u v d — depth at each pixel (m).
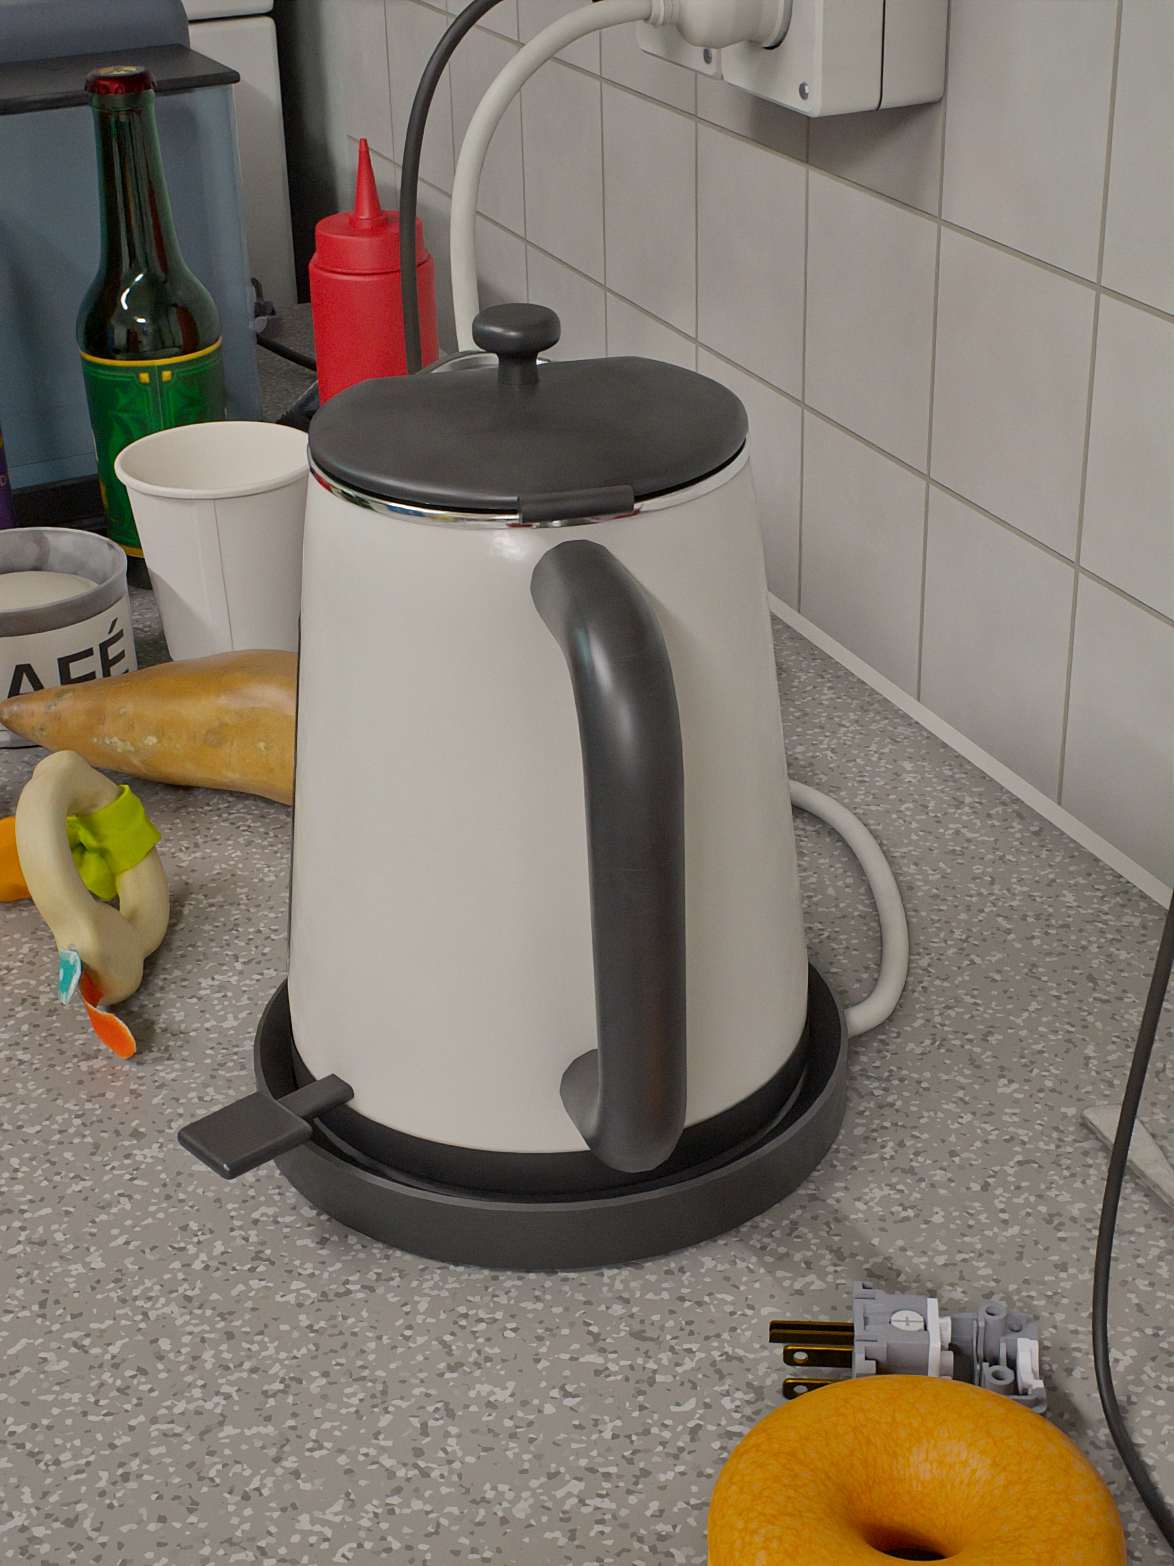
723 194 1.032
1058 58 0.790
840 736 0.953
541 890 0.628
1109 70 0.766
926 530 0.933
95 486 1.144
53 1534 0.581
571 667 0.556
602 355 1.189
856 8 0.828
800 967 0.698
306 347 1.431
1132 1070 0.589
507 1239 0.658
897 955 0.787
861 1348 0.595
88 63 1.128
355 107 1.456
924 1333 0.599
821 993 0.747
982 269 0.858
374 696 0.624
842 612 1.012
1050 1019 0.769
